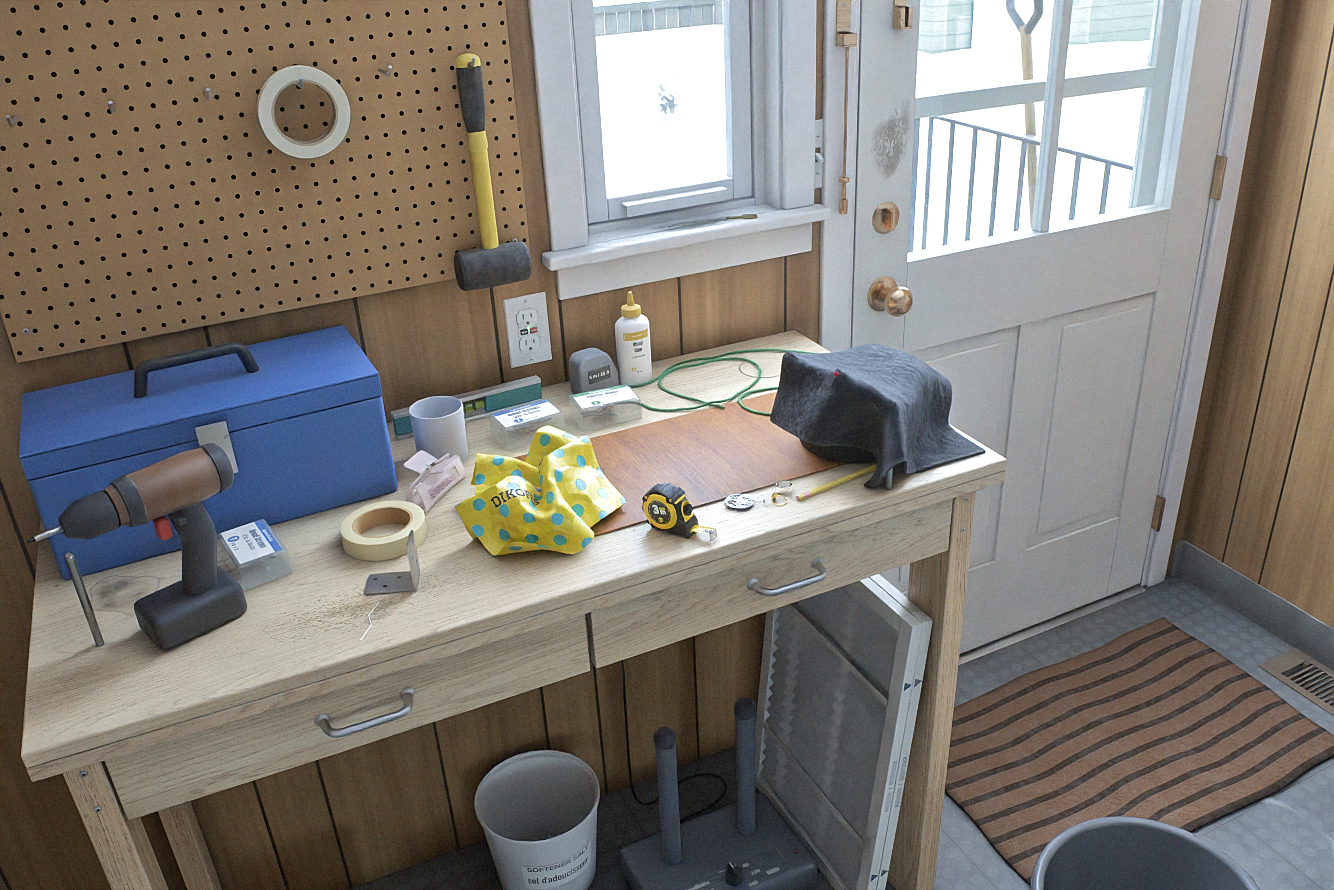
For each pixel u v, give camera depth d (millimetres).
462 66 1416
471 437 1586
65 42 1247
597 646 1318
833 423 1398
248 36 1331
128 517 1093
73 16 1240
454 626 1182
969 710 2310
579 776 1977
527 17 1491
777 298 1861
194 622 1168
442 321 1616
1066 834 1705
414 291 1578
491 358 1674
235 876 1850
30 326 1352
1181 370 2422
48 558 1337
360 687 1194
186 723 1085
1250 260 2330
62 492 1246
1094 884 1756
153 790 1132
